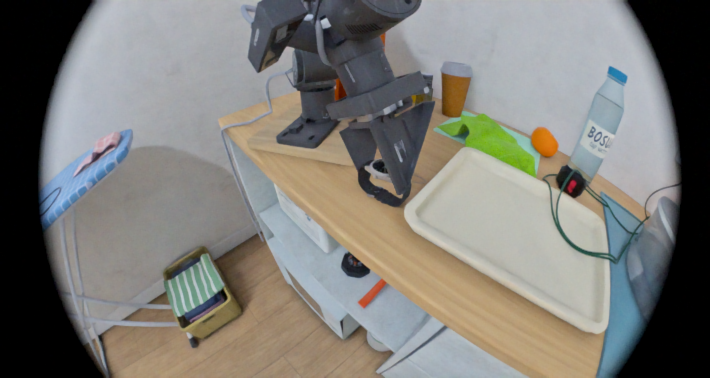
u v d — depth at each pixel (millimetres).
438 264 205
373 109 188
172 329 717
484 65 465
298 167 326
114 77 404
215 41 653
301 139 335
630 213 227
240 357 705
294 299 967
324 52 194
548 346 120
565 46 294
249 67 820
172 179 761
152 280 794
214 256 1079
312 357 755
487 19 396
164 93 597
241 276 1034
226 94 803
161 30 468
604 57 230
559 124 387
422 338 249
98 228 503
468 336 156
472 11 409
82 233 429
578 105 331
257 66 208
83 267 433
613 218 228
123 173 565
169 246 841
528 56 373
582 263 177
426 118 223
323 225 260
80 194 242
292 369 703
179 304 706
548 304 136
